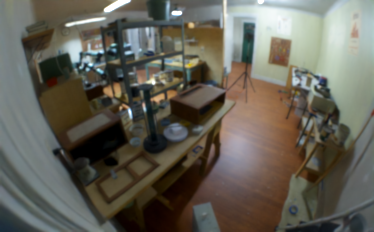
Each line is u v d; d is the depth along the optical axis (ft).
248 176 4.978
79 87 2.976
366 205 0.488
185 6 14.920
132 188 2.179
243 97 10.906
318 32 8.698
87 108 3.301
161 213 3.901
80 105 3.120
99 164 2.585
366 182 1.322
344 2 3.054
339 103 4.398
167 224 3.576
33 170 0.624
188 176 5.192
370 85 2.002
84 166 2.038
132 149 3.007
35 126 1.382
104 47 3.974
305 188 3.973
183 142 3.194
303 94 8.673
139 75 16.884
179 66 10.028
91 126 2.612
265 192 4.262
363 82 2.441
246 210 3.802
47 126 2.358
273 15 10.847
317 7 6.213
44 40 2.704
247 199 4.150
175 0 11.519
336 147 3.068
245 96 11.060
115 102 4.139
